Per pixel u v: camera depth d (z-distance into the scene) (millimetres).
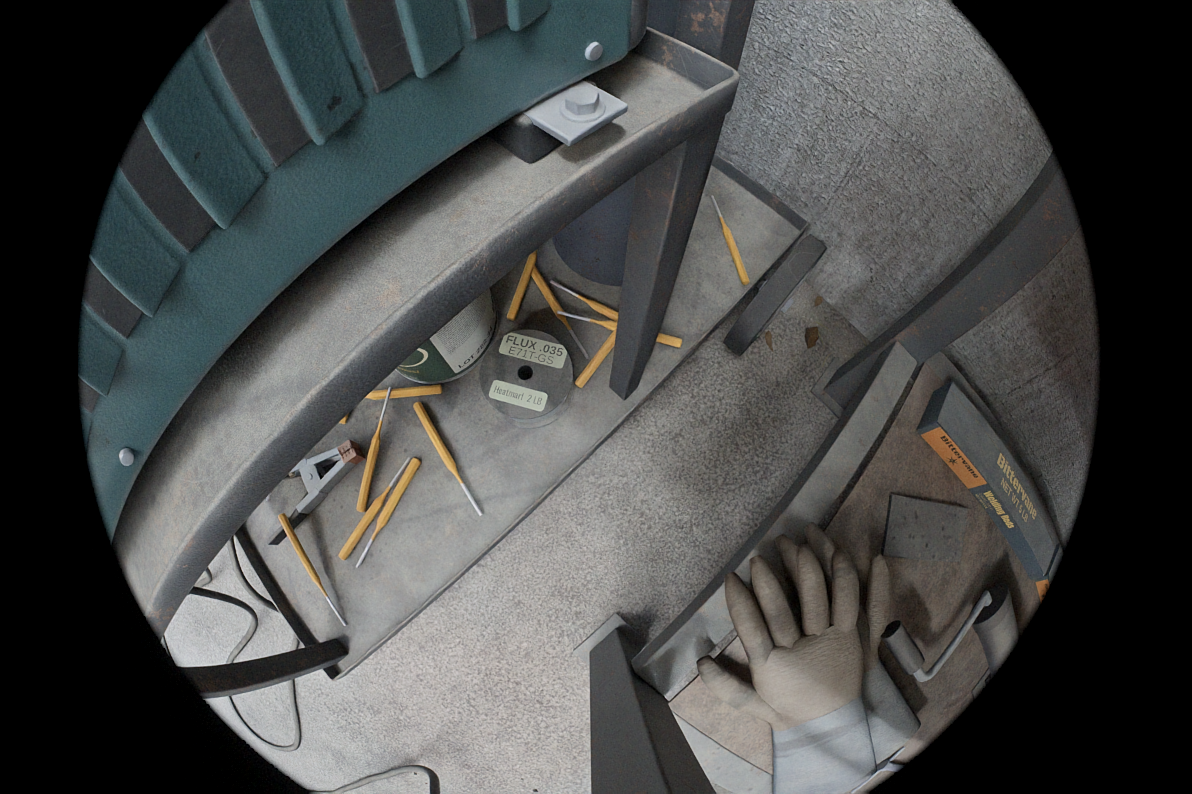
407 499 478
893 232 513
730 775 293
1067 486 385
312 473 461
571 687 508
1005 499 342
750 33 455
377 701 483
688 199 222
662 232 235
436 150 120
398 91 95
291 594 427
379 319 136
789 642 296
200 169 62
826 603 294
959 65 261
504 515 474
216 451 119
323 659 353
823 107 464
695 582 562
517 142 150
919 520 374
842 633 289
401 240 147
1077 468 351
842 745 254
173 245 69
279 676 265
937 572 356
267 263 99
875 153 453
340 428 506
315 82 72
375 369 123
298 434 111
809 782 248
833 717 267
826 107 461
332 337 134
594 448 477
